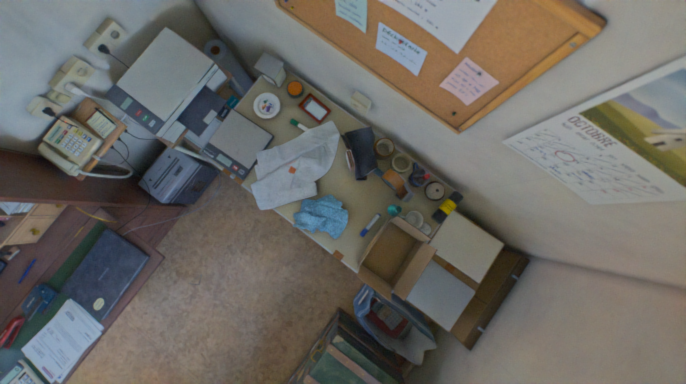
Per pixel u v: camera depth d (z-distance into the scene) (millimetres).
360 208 1317
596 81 472
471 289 1407
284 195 1306
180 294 2013
